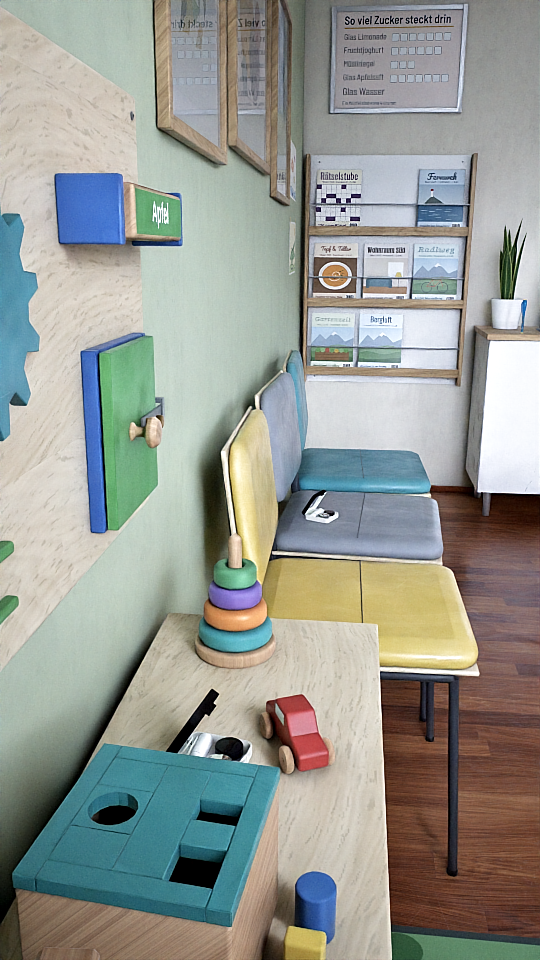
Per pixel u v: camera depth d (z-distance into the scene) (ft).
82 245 2.568
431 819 5.717
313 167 12.347
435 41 11.732
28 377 2.185
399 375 12.857
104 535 2.911
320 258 12.652
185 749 2.793
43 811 2.611
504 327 12.065
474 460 12.410
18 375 1.995
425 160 12.151
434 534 6.797
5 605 2.020
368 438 13.483
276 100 7.971
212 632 3.452
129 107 3.019
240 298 6.487
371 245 12.551
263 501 5.241
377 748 2.894
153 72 3.607
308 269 12.711
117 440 2.692
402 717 6.969
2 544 2.010
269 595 5.553
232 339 6.155
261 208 7.605
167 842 1.823
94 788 2.004
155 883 1.705
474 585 9.751
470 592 9.549
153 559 3.944
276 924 2.133
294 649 3.609
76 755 2.914
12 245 1.933
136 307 3.215
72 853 1.788
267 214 8.099
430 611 5.314
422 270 12.511
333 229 12.350
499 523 11.999
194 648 3.610
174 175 4.079
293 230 11.172
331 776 2.737
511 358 11.468
